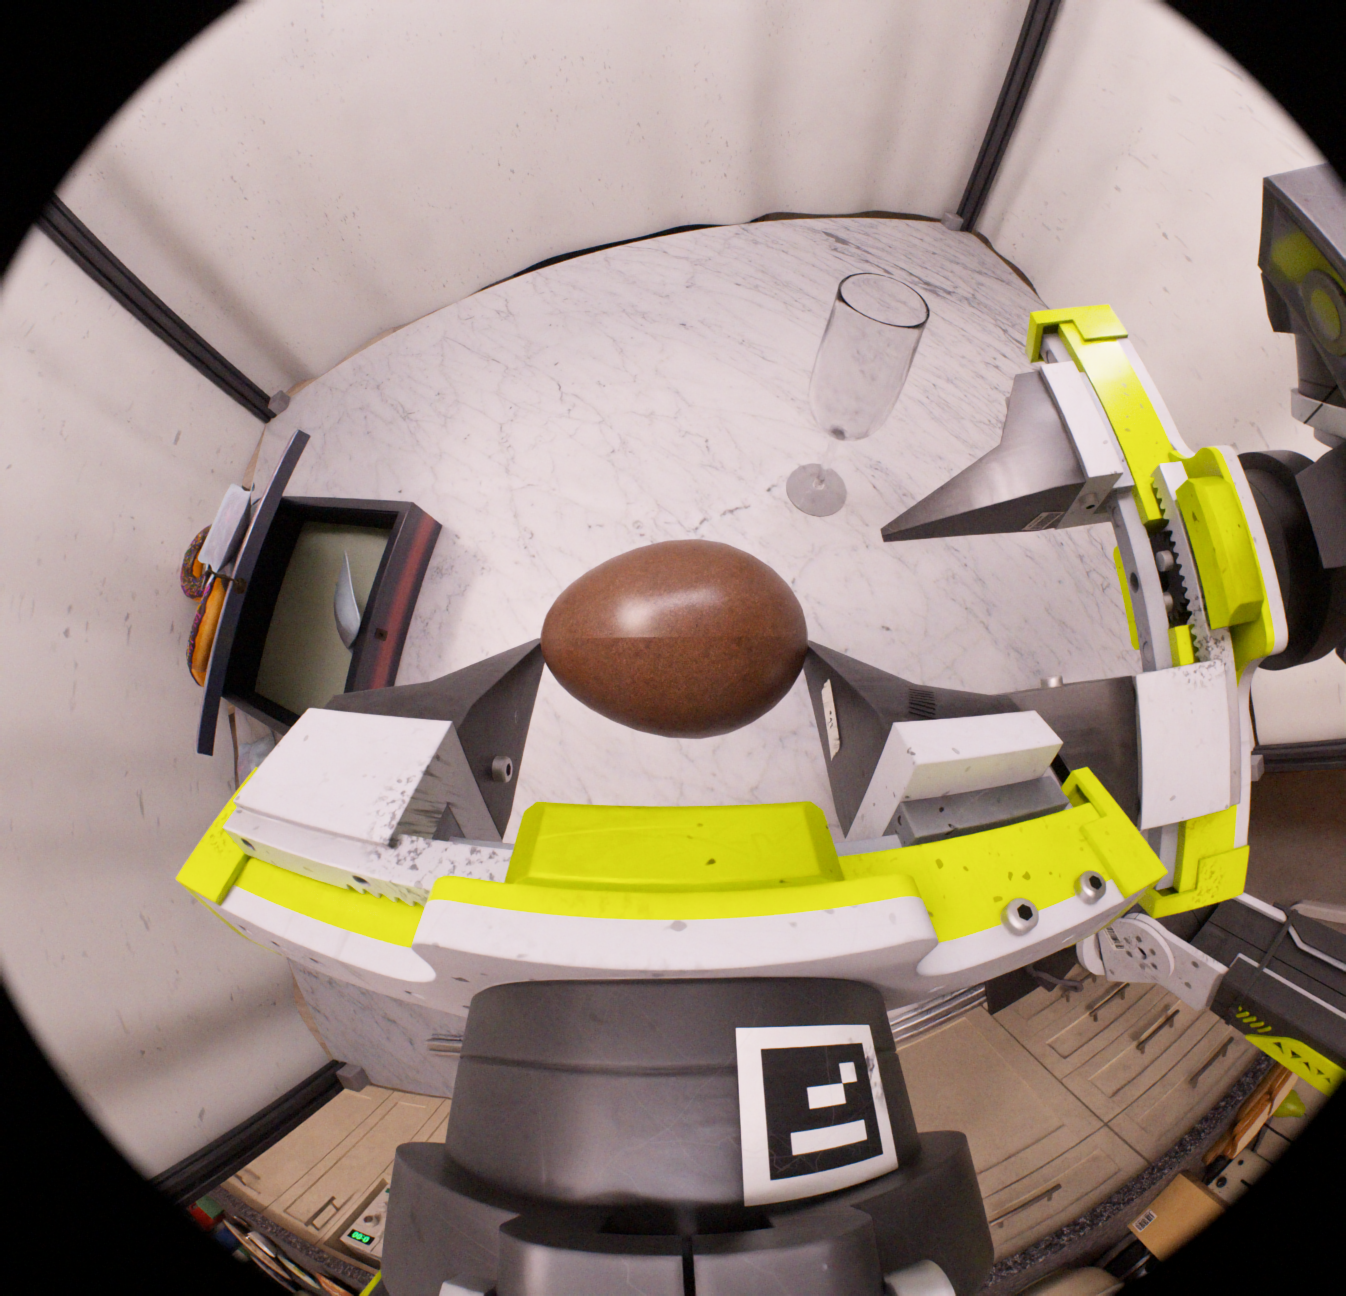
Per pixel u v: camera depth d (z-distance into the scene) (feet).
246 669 1.146
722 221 1.648
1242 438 0.839
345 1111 1.976
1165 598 0.258
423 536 1.231
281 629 1.240
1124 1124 0.711
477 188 1.130
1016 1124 1.227
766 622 0.352
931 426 1.329
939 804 0.230
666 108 1.020
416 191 1.003
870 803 0.273
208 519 1.218
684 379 1.402
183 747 0.917
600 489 1.313
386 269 1.288
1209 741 0.189
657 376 1.411
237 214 0.612
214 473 1.275
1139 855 0.168
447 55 0.503
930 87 0.884
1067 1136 0.899
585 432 1.368
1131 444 0.265
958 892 0.180
